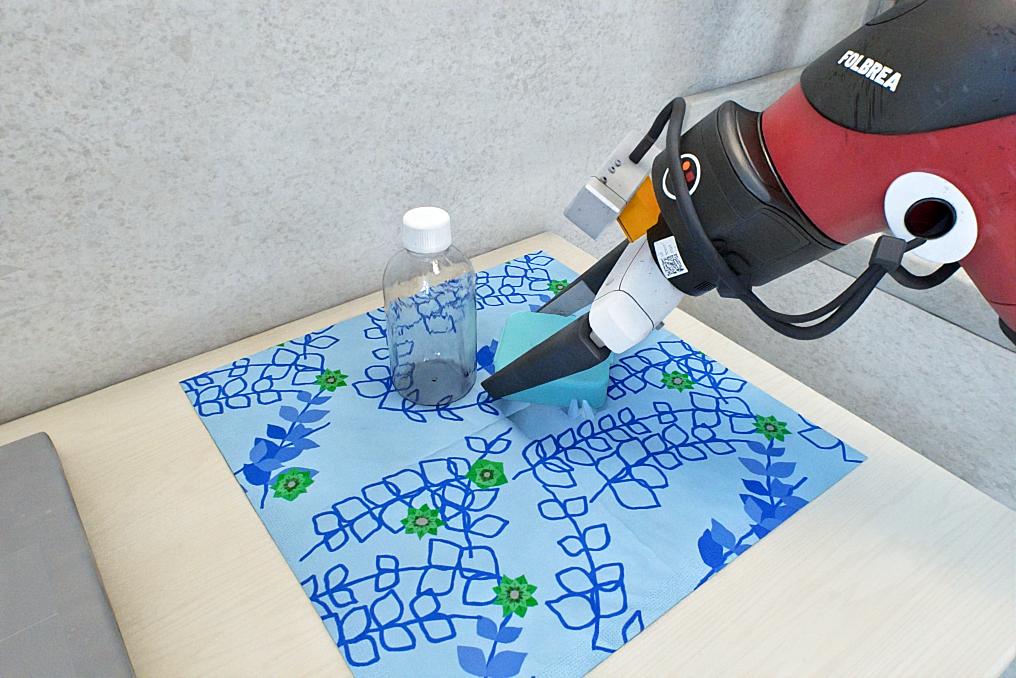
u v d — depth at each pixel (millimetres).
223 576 396
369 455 469
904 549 417
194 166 487
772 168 351
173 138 470
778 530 426
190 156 482
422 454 470
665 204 366
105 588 389
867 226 349
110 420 494
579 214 399
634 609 382
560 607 382
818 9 821
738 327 789
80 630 346
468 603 383
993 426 603
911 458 476
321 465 461
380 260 620
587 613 379
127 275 496
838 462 471
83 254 472
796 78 823
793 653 365
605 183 397
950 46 290
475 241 677
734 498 444
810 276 694
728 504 440
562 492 446
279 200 537
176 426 490
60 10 402
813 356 723
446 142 602
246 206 523
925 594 393
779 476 460
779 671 357
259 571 399
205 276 531
